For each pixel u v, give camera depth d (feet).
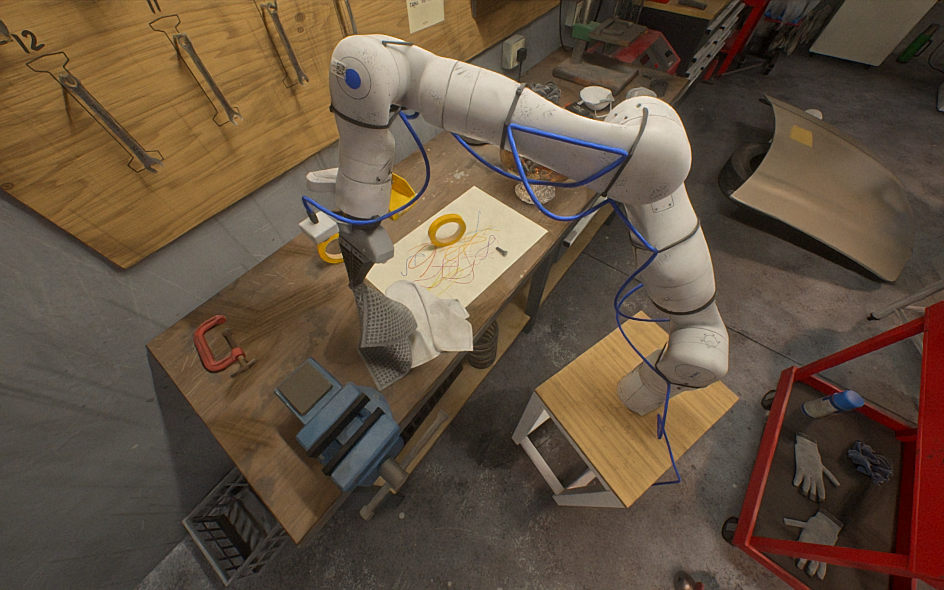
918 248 6.678
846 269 6.449
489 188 3.653
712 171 8.141
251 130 2.495
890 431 4.324
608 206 6.706
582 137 1.092
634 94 4.474
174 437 3.449
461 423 5.091
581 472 4.686
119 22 1.745
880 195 6.811
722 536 4.194
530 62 5.128
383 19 2.863
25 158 1.729
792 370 4.617
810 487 3.976
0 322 2.014
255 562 3.917
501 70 4.655
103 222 2.099
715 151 8.567
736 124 9.196
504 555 4.207
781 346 5.626
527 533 4.323
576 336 5.832
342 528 4.408
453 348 2.616
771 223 7.156
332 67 1.105
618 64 4.905
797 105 9.629
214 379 2.542
